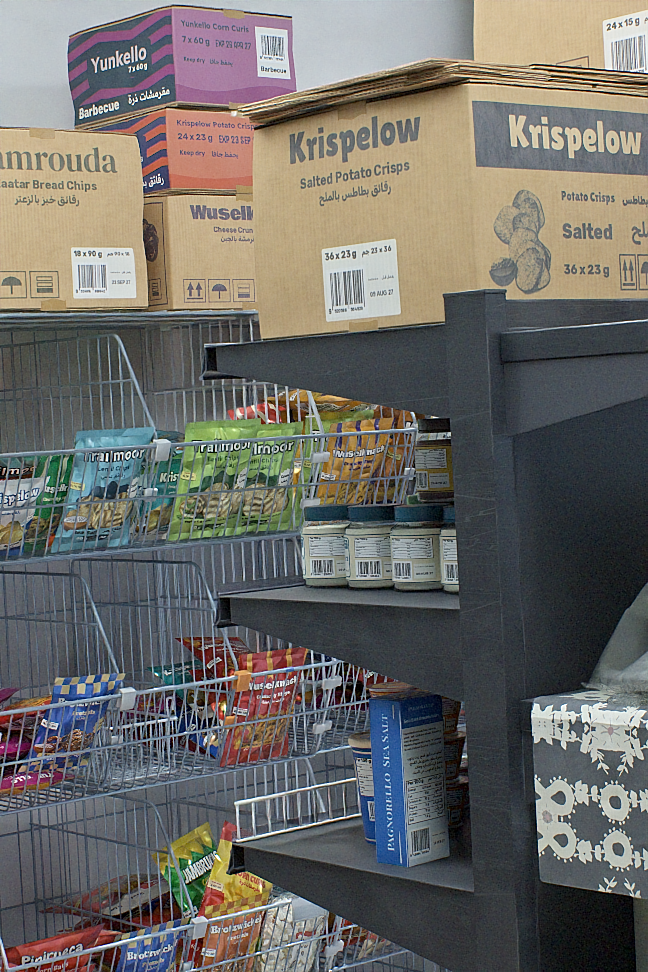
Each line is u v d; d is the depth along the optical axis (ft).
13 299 11.187
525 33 8.780
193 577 13.184
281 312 8.102
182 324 13.101
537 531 7.035
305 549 8.279
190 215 12.139
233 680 11.706
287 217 8.036
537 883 7.021
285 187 8.038
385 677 12.578
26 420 13.155
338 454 12.397
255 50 12.465
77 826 13.373
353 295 7.791
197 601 13.997
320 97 7.771
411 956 15.204
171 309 12.084
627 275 7.809
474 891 7.098
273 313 8.138
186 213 12.123
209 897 11.911
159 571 13.466
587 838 6.734
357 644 7.589
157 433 12.576
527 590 7.002
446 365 7.143
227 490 11.810
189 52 12.151
